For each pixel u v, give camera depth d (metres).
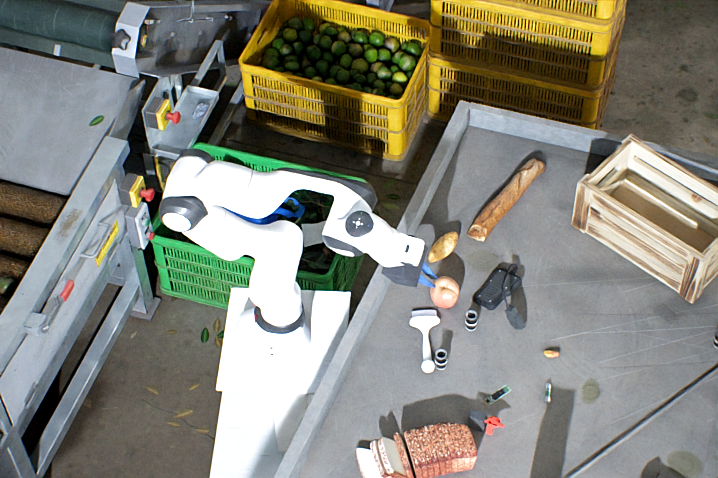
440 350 3.568
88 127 4.239
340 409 3.531
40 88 4.303
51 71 4.316
